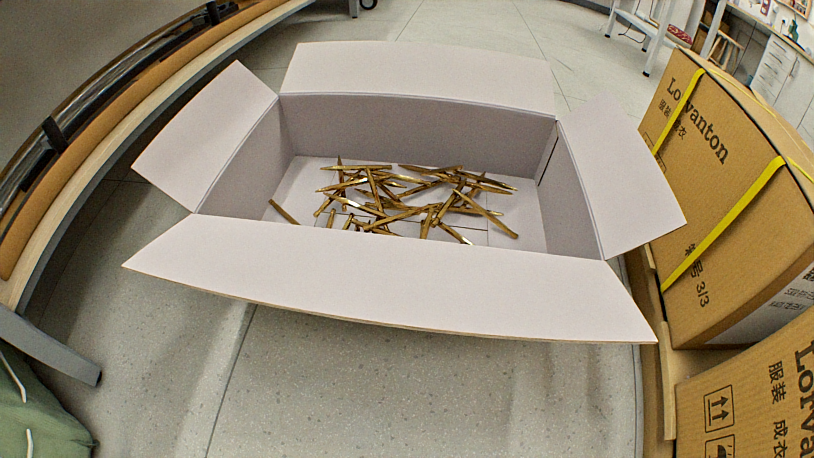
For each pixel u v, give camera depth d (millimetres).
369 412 368
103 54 656
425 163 621
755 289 182
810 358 83
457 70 506
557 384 381
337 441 344
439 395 381
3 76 271
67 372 275
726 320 228
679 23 1571
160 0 800
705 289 269
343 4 1542
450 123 535
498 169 602
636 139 334
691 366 294
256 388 379
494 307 236
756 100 246
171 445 314
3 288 202
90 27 542
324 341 424
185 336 416
